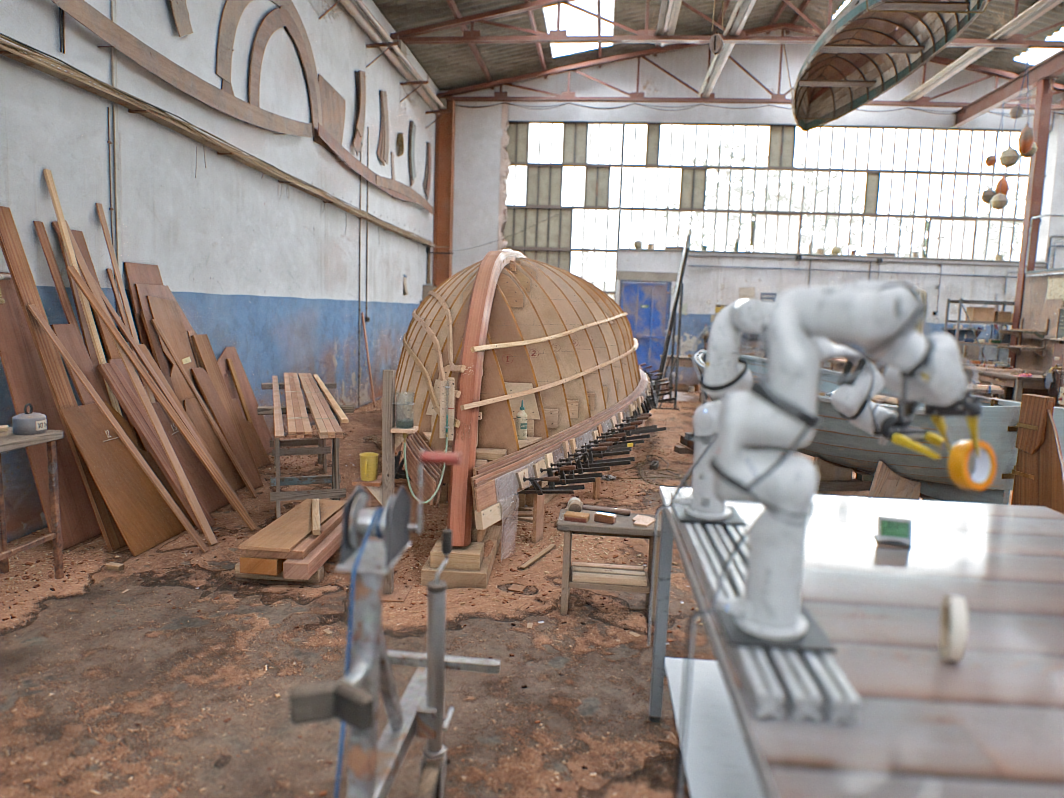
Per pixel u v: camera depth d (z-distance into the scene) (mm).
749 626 1199
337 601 3363
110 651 2785
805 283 13115
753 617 1209
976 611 1420
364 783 1485
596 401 5760
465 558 3560
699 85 13080
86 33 4352
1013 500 3897
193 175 5608
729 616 1260
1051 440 3673
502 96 13038
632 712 2506
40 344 3789
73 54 4257
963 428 3849
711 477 1870
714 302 13339
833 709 1016
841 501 2273
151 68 4856
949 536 1927
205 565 3749
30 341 3927
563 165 13578
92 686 2525
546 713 2483
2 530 3443
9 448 3070
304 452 5826
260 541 3538
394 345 11336
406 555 3974
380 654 1572
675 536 2004
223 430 5285
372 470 3340
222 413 5361
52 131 4133
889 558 1732
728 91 13038
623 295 13508
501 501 3739
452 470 3650
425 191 12763
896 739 971
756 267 13130
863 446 4448
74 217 4354
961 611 1176
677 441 8005
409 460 4244
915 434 1694
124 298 4608
